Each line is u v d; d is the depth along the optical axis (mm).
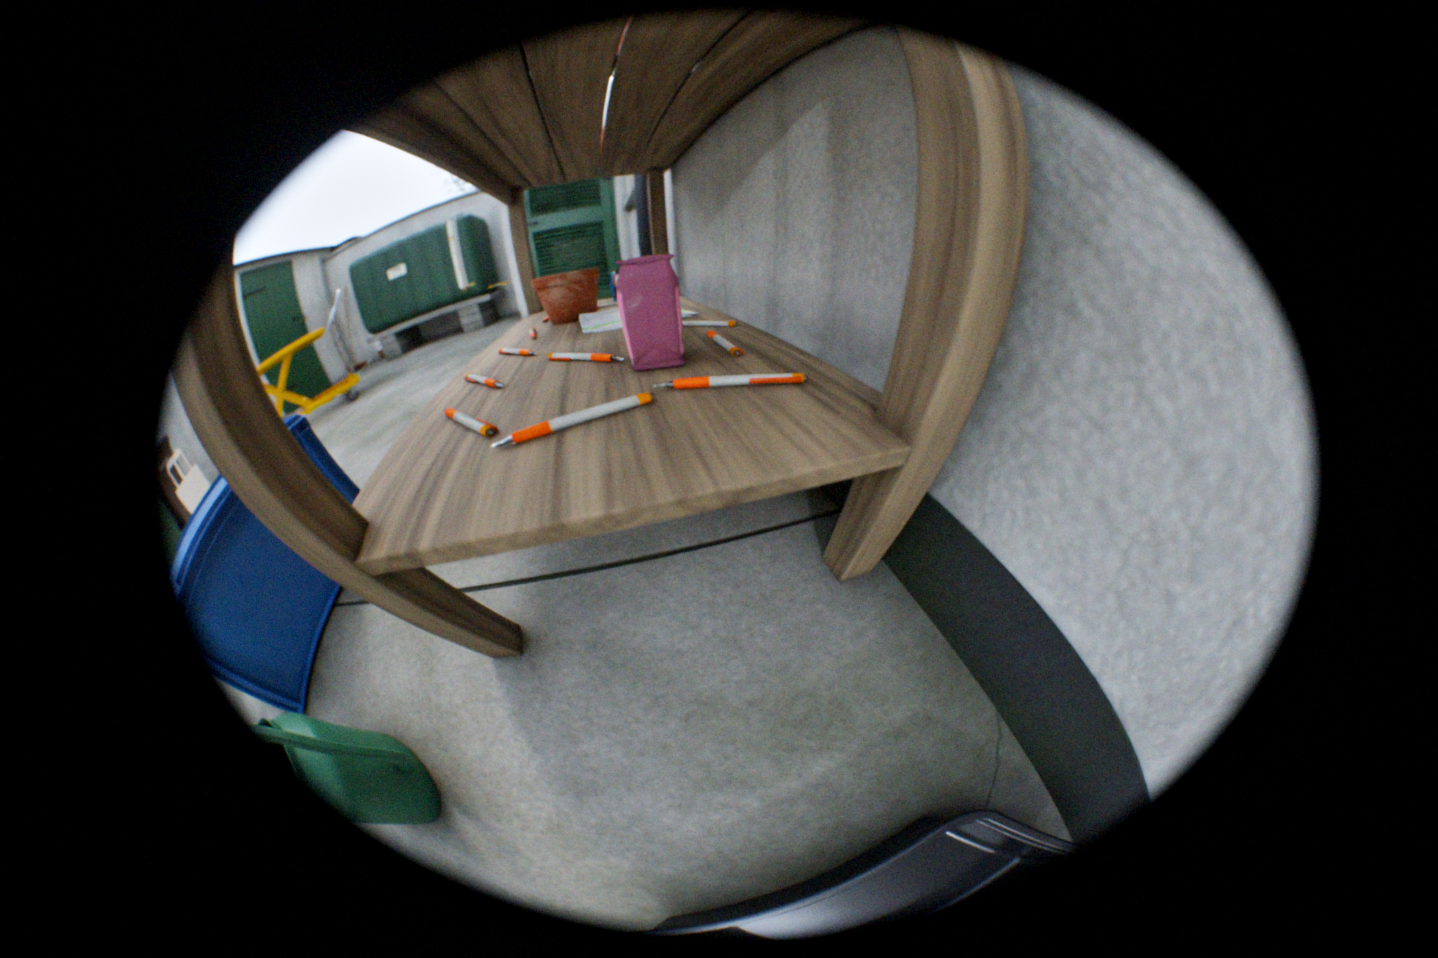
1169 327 65
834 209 266
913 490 270
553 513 174
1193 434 72
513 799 133
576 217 1779
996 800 112
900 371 209
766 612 371
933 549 326
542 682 279
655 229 822
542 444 232
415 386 1163
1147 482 109
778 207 351
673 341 323
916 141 120
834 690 284
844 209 254
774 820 151
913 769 186
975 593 272
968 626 283
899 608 364
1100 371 124
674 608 376
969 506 271
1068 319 130
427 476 203
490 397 318
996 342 165
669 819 150
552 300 590
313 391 1600
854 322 339
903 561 382
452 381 388
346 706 143
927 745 209
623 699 275
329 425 949
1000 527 240
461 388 356
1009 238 105
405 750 130
